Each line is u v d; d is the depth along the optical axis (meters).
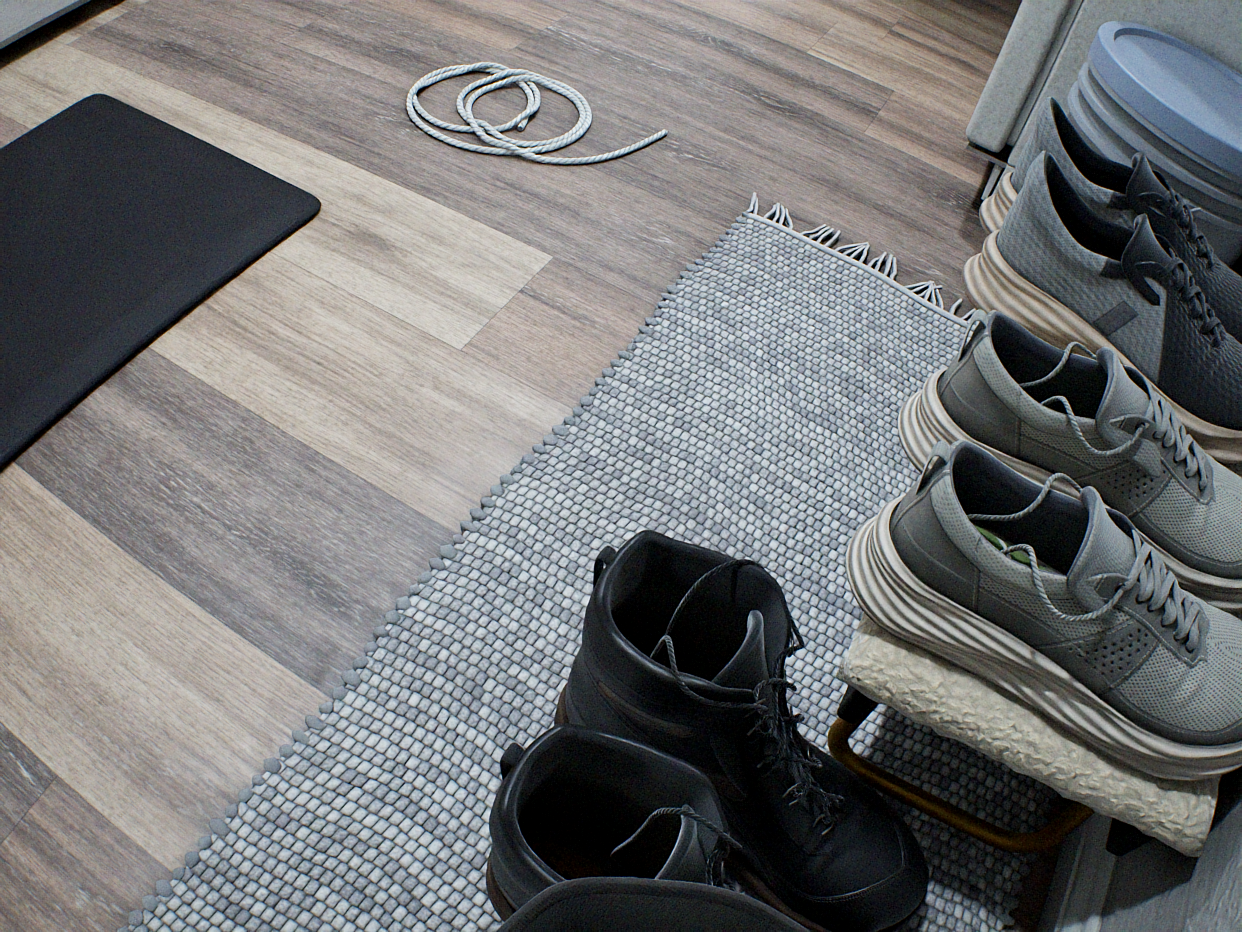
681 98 1.311
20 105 1.115
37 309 0.879
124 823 0.609
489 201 1.096
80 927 0.555
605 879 0.259
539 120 1.220
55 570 0.721
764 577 0.542
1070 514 0.493
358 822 0.640
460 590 0.767
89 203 0.989
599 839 0.603
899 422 0.621
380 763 0.669
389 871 0.623
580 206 1.115
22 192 0.987
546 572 0.794
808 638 0.793
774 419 0.942
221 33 1.275
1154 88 0.771
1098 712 0.483
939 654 0.520
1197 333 0.631
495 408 0.903
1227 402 0.627
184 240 0.967
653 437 0.902
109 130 1.074
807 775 0.578
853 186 1.239
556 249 1.059
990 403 0.553
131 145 1.060
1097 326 0.669
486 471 0.856
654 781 0.487
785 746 0.592
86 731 0.645
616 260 1.063
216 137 1.110
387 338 0.937
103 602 0.713
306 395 0.877
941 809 0.693
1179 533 0.546
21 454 0.783
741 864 0.636
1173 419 0.542
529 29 1.381
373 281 0.985
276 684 0.700
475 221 1.070
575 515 0.833
